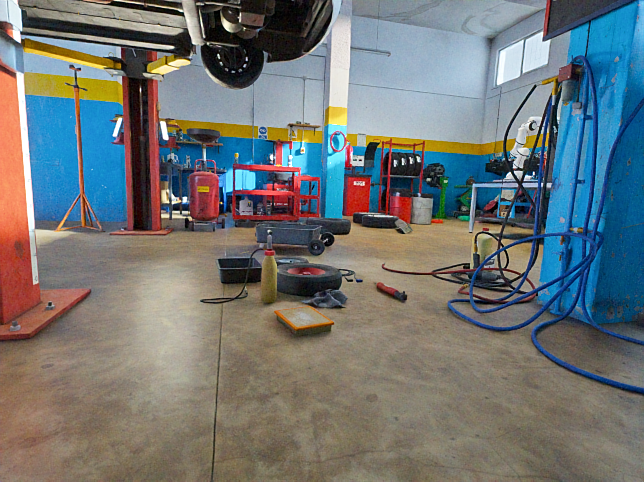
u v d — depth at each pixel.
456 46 8.744
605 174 1.509
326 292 1.818
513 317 1.643
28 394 0.914
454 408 0.923
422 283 2.207
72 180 4.847
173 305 1.630
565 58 6.966
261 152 7.976
